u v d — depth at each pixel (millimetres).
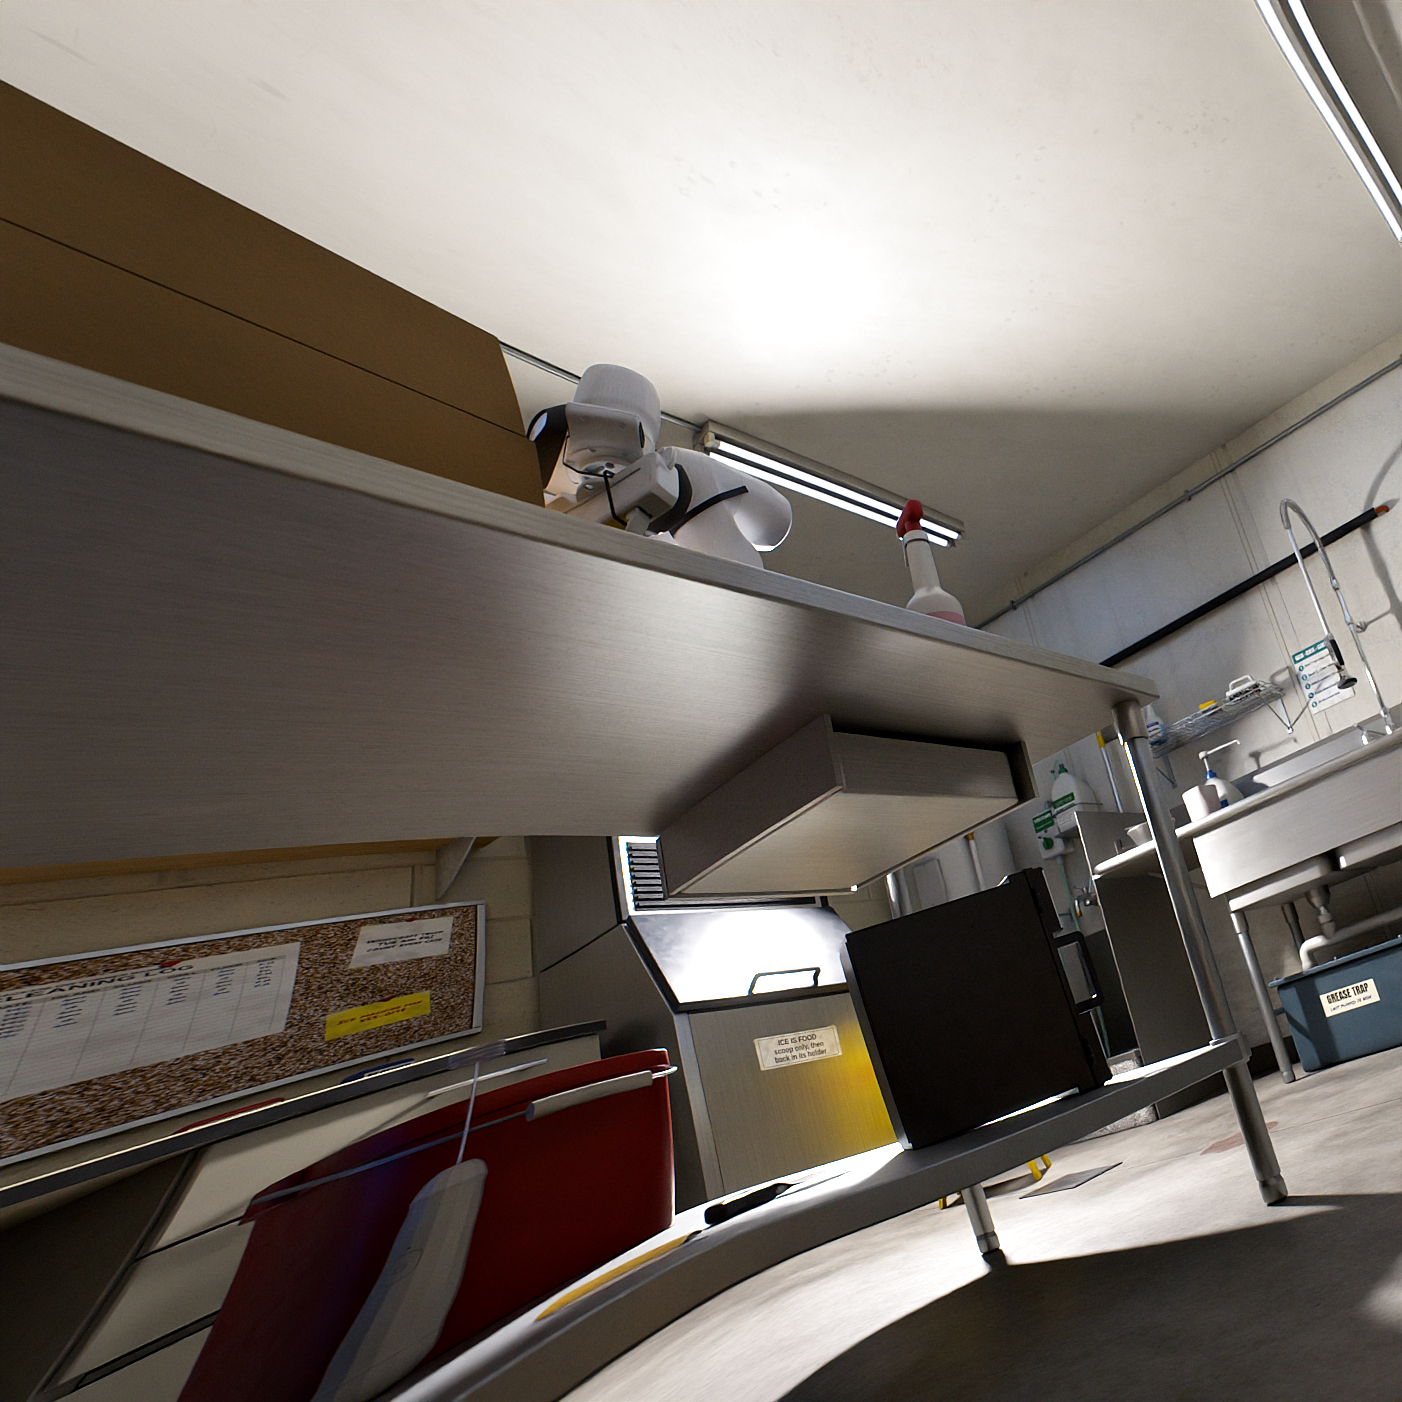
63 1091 2127
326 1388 783
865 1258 1827
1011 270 2629
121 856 1026
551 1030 2024
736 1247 623
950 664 1186
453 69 1870
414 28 1839
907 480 3402
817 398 2825
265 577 688
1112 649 4045
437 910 2413
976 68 1970
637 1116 952
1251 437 3814
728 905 2627
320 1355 832
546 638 808
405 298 855
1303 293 3155
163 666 767
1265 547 3726
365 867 2384
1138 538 4040
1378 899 3343
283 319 784
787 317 2458
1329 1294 852
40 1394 1707
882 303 2560
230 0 1852
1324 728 3516
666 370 2451
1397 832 2685
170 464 607
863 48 1873
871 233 2302
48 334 706
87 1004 2163
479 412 840
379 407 785
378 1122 1844
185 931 2240
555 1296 785
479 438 827
